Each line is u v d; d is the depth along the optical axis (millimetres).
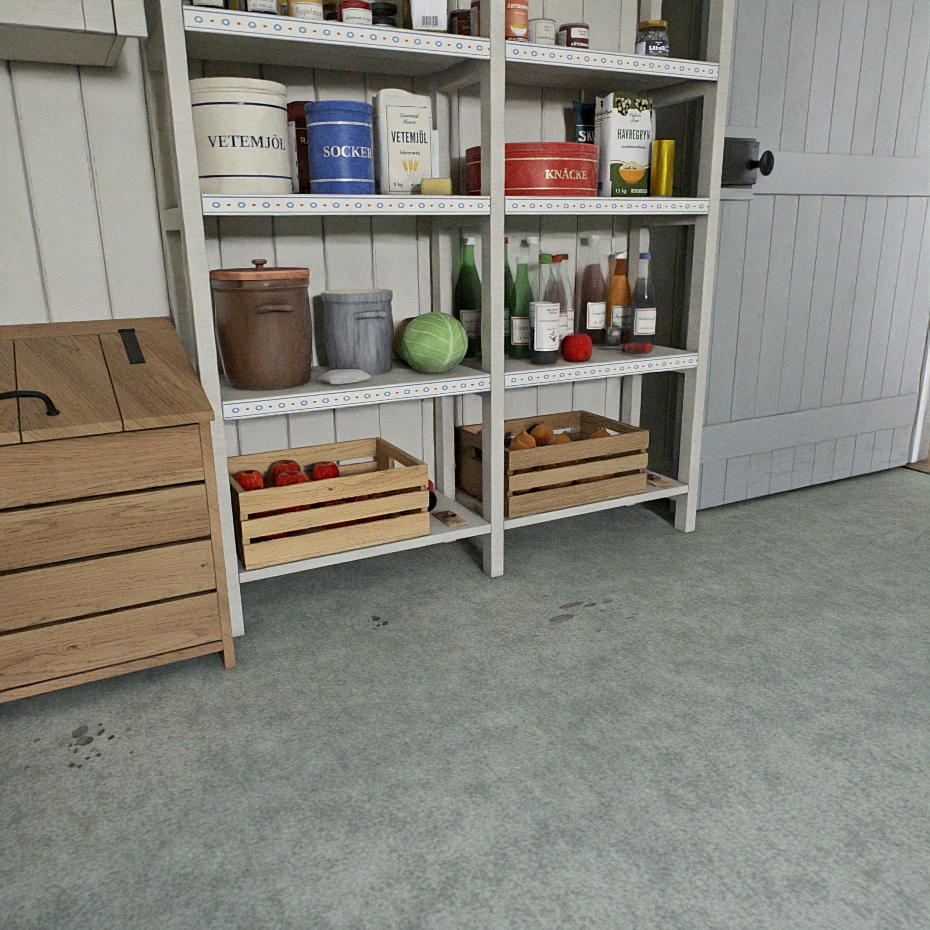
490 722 1368
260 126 1493
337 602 1819
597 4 2038
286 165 1562
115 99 1605
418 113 1687
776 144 2142
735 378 2288
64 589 1372
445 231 1933
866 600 1796
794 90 2124
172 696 1457
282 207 1496
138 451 1372
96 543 1378
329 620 1735
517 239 2100
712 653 1581
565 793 1193
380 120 1669
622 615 1741
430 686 1478
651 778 1223
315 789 1209
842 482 2626
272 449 1935
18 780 1237
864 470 2669
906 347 2610
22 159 1560
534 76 1886
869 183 2319
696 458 2156
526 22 1662
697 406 2110
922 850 1076
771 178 2143
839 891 1011
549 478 1948
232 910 994
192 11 1350
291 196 1499
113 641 1433
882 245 2434
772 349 2328
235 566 1630
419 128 1695
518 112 2012
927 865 1051
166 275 1734
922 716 1369
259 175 1512
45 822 1148
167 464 1400
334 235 1876
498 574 1945
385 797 1190
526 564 2013
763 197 2168
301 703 1430
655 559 2033
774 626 1684
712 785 1206
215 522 1465
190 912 992
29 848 1099
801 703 1411
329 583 1918
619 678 1497
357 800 1184
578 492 2000
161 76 1576
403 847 1093
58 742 1329
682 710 1395
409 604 1805
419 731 1346
